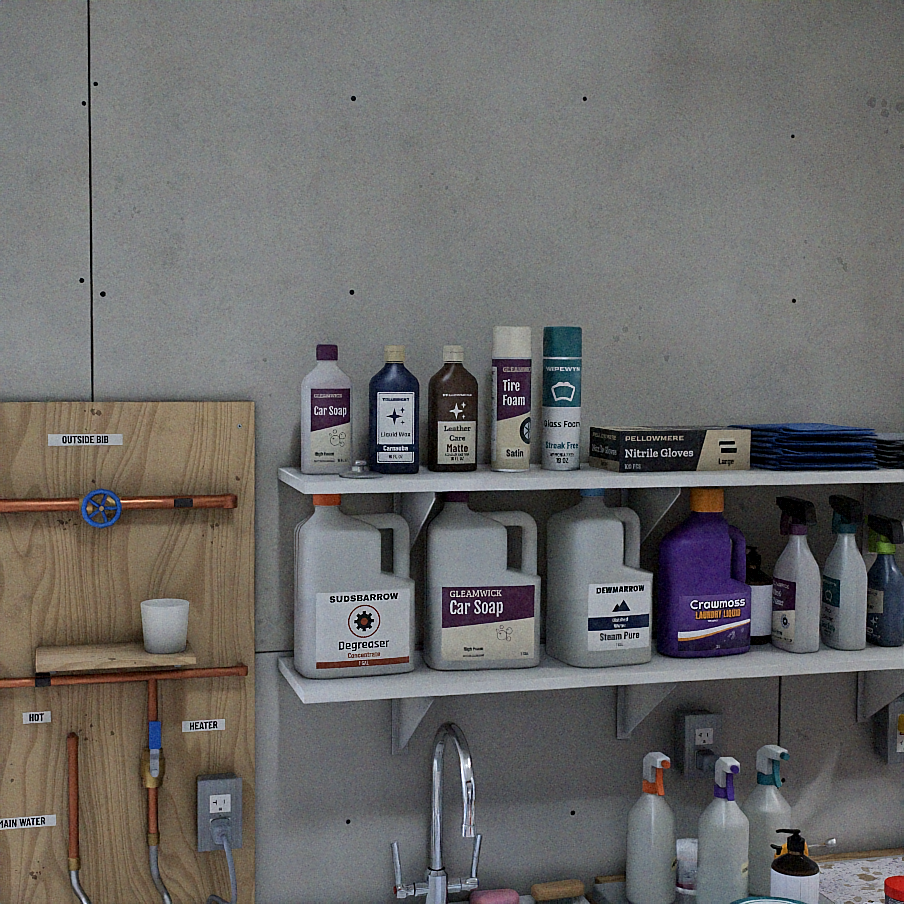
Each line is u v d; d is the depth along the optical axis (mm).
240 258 2408
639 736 2669
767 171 2651
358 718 2523
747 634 2532
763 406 2685
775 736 2744
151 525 2385
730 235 2641
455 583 2367
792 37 2644
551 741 2623
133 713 2401
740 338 2662
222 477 2411
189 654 2302
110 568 2373
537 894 2554
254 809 2469
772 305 2674
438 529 2365
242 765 2457
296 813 2506
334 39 2422
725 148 2626
